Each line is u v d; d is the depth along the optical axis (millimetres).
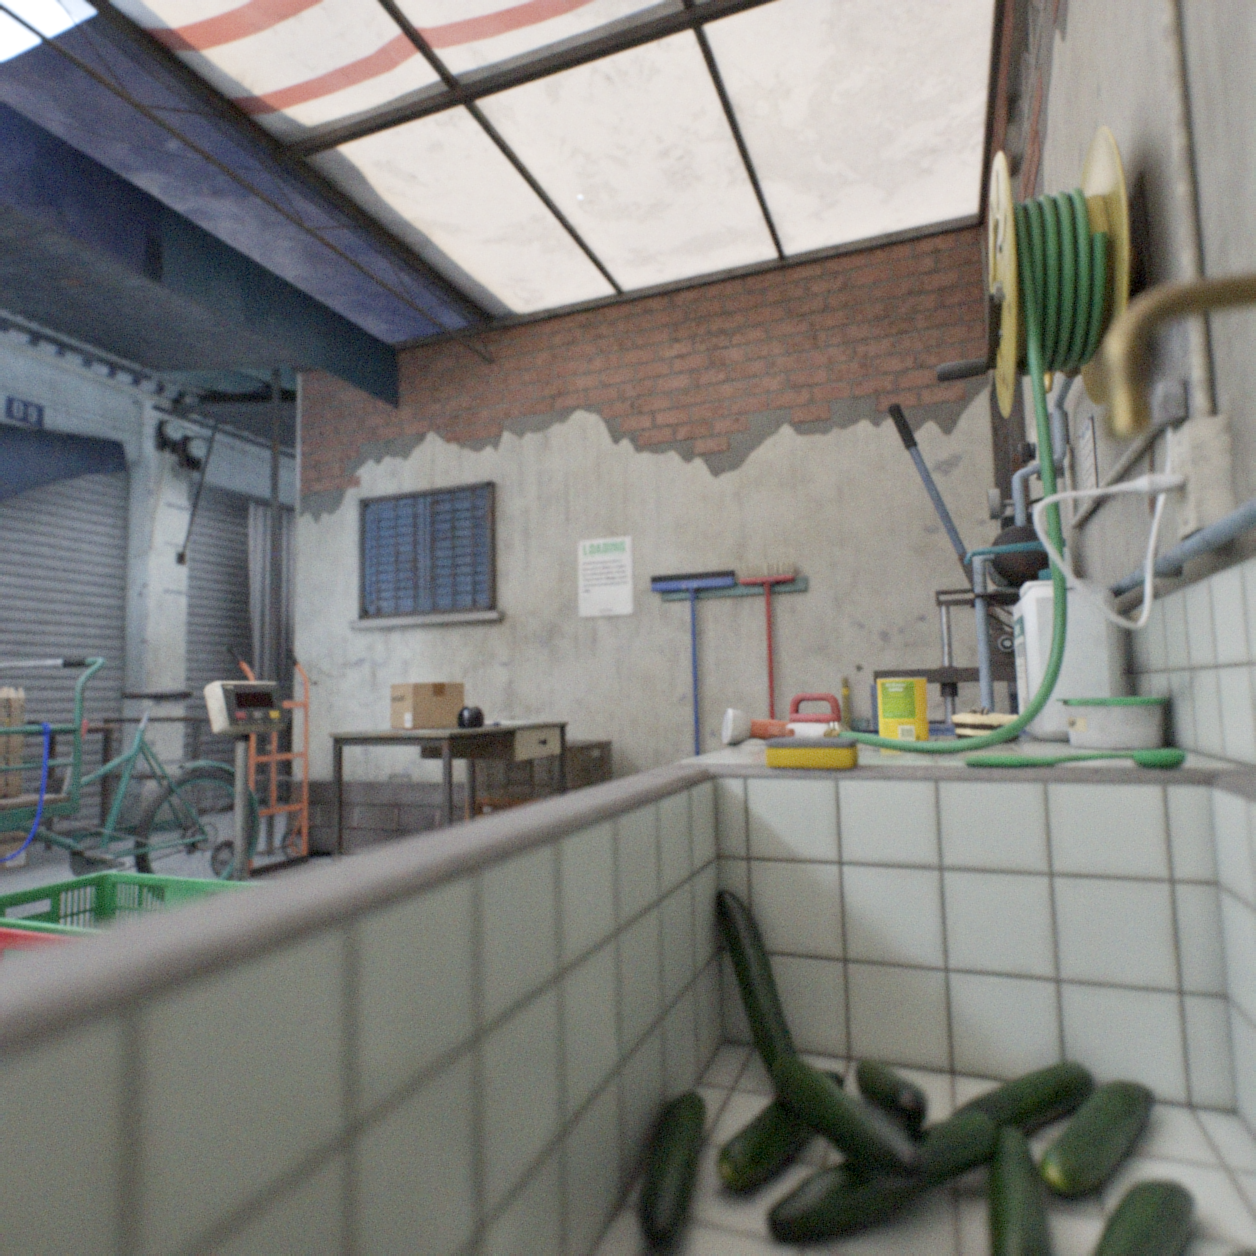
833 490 3718
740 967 820
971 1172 630
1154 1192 540
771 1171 620
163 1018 261
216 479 6586
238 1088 286
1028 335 1059
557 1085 512
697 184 3288
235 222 3602
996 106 2788
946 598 3505
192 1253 266
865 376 3699
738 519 3875
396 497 4578
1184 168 873
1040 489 2241
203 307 3439
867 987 827
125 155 3135
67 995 239
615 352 4180
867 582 3633
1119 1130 639
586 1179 544
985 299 3532
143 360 4894
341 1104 333
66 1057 232
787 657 3742
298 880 376
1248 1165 631
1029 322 1059
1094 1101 662
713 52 2637
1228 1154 646
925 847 816
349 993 341
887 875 828
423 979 389
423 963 390
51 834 2966
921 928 812
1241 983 676
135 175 3264
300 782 4685
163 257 3266
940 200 3470
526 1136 473
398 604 4553
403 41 2564
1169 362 1005
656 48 2608
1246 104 733
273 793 4241
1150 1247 496
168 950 273
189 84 2693
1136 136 1095
